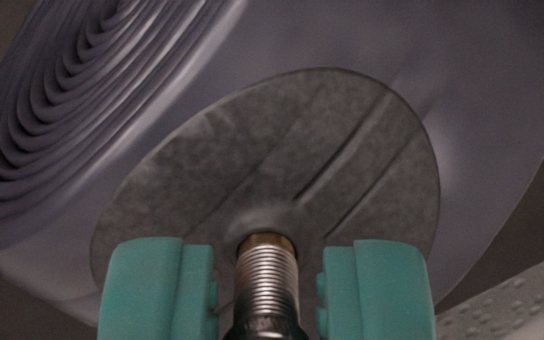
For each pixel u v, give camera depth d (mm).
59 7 242
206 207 188
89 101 201
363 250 169
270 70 183
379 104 188
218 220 189
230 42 180
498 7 199
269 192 188
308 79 184
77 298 205
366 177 190
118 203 187
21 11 269
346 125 187
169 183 186
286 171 187
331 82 185
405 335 153
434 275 197
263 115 184
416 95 191
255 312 176
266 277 181
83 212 189
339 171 188
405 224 193
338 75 186
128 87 190
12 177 209
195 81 181
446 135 193
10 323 312
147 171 185
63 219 190
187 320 155
